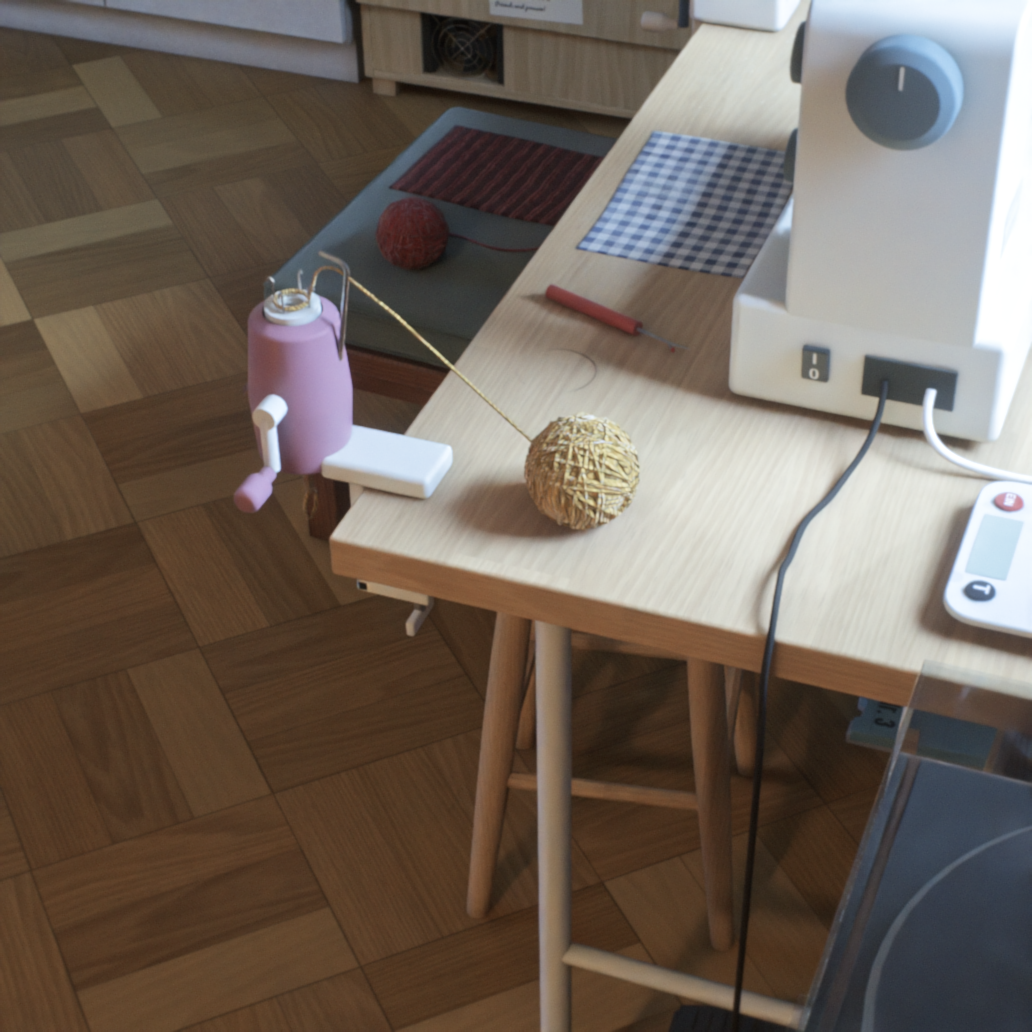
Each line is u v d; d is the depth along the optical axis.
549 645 1.467
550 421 1.307
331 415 1.336
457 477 1.362
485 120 2.590
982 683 1.200
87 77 3.503
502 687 1.887
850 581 1.273
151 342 2.862
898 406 1.374
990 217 1.273
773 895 2.061
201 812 2.161
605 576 1.280
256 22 3.415
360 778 2.197
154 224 3.114
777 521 1.321
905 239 1.302
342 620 2.397
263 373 1.318
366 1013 1.954
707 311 1.515
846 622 1.243
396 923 2.040
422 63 3.376
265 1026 1.944
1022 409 1.413
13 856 2.117
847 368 1.371
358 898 2.066
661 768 2.202
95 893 2.076
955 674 1.206
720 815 1.920
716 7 1.879
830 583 1.272
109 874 2.096
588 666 2.330
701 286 1.542
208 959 2.008
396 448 1.361
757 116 1.753
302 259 2.334
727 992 1.627
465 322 2.227
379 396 2.752
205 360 2.825
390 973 1.991
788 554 1.280
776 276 1.389
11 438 2.689
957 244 1.291
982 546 1.268
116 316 2.915
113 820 2.154
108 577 2.465
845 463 1.368
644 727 2.252
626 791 1.937
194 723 2.266
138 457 2.652
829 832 2.127
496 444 1.390
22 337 2.876
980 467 1.348
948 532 1.309
